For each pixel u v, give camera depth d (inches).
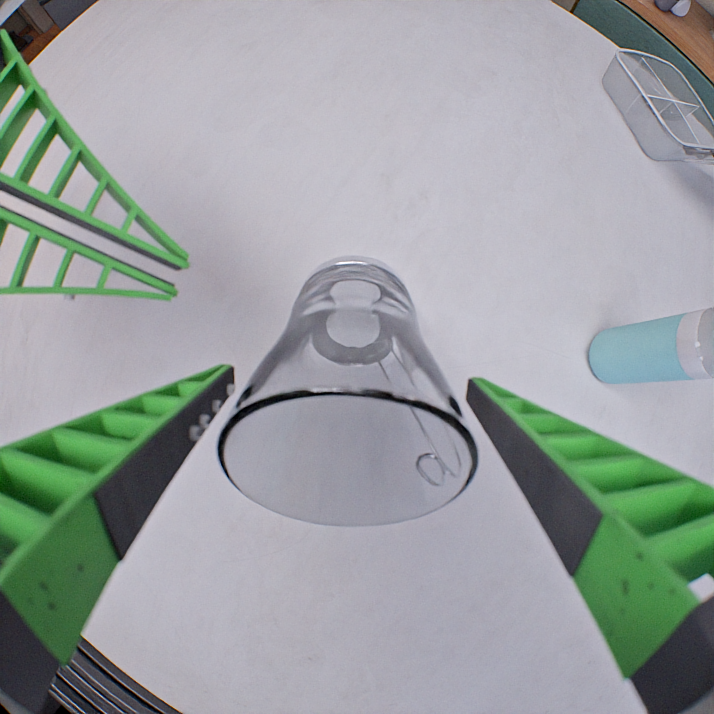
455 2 11.36
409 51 10.94
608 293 10.33
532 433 2.98
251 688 8.96
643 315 10.31
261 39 10.90
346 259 6.54
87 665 7.59
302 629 9.27
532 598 9.49
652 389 10.12
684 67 11.12
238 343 9.94
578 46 11.38
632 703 8.87
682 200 10.81
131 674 8.74
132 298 9.97
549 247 10.38
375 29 11.03
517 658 9.26
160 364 9.83
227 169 10.36
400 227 10.30
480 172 10.53
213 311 9.99
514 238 10.37
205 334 9.94
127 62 10.80
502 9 11.43
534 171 10.60
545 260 10.34
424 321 10.10
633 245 10.51
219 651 9.08
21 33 44.30
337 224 10.27
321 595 9.40
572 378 10.08
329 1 11.18
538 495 2.62
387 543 9.59
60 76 10.79
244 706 8.84
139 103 10.57
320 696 9.01
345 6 11.15
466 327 10.12
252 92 10.63
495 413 3.71
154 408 3.22
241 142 10.45
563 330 10.18
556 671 9.19
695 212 10.80
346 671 9.15
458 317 10.13
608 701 8.94
